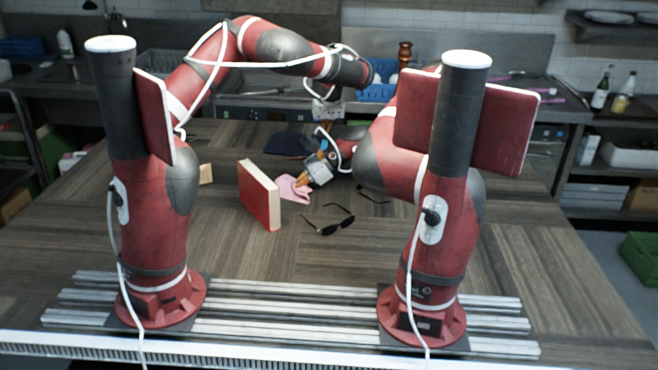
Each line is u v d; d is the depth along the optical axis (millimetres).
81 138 3400
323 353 1048
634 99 2867
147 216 960
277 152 1883
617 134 3001
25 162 2822
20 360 2077
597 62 2907
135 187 924
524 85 2768
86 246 1348
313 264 1306
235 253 1339
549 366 1031
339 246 1380
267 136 2037
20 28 2997
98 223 1447
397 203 1593
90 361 1809
